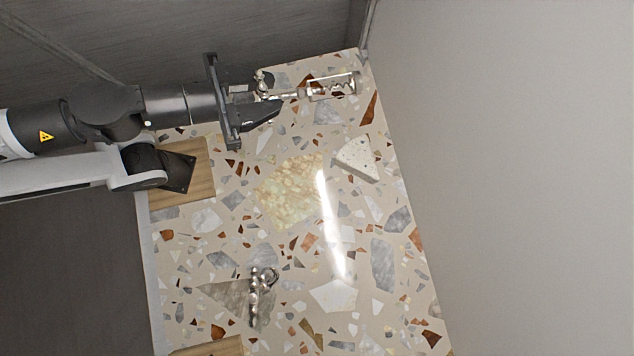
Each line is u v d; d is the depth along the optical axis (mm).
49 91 1255
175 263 612
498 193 316
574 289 245
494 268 359
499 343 390
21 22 409
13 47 982
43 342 1437
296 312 594
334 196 634
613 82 178
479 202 358
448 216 454
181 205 633
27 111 295
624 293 202
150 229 627
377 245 616
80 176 423
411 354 579
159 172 491
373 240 617
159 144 656
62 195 1560
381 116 664
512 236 310
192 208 631
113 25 993
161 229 624
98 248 1512
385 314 592
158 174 488
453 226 445
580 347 253
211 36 1163
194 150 635
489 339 415
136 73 1278
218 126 662
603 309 222
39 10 872
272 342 585
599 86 187
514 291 329
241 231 622
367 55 671
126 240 1518
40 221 1537
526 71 241
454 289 498
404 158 597
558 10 202
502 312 364
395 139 626
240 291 602
